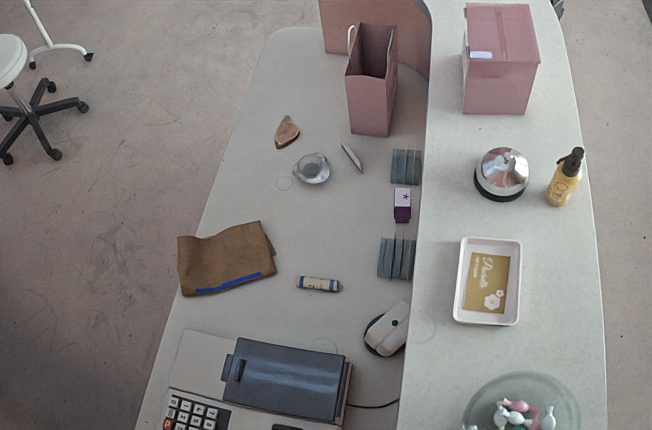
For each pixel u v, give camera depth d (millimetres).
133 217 1769
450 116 823
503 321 552
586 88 2156
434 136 794
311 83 1291
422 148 1121
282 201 1032
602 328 524
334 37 1329
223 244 935
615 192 1739
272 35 1438
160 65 2420
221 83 2314
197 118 2157
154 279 1569
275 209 1017
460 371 508
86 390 1208
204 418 627
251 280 884
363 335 799
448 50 940
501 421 437
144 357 1334
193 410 639
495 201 694
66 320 1406
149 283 1556
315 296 864
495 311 563
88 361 1295
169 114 2177
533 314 555
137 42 2558
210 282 878
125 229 1725
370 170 1084
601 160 1860
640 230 1597
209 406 645
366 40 1190
